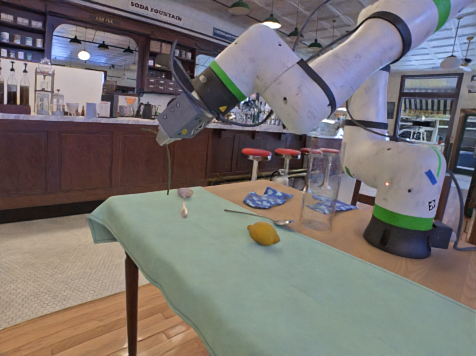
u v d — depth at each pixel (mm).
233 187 1012
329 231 645
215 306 348
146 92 5566
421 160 499
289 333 303
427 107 9164
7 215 1941
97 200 2422
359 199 1187
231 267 453
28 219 2048
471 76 7392
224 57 479
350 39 477
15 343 963
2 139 1844
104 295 1319
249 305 354
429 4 437
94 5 4545
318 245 561
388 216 547
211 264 457
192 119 499
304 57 8926
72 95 2903
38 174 2052
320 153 3694
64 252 1674
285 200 877
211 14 6090
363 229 669
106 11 4402
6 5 3678
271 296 377
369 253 531
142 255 517
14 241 1707
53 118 2042
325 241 585
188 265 444
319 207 824
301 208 820
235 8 3722
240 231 611
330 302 366
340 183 4807
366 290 397
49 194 2129
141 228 574
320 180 4936
